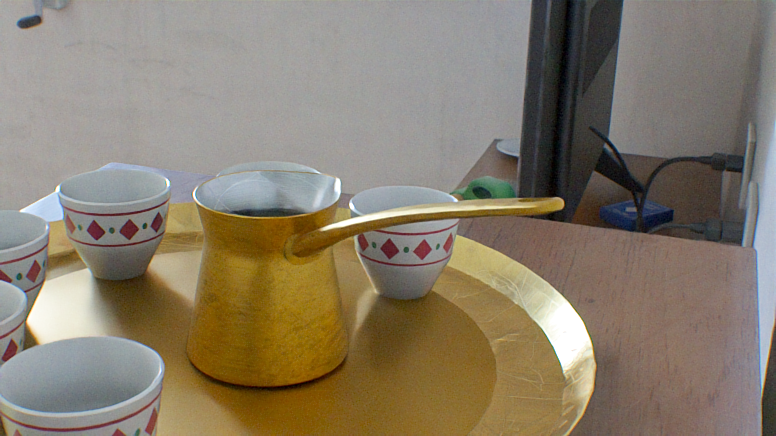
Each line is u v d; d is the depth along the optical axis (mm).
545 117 1197
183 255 651
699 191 1819
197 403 491
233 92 2289
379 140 2227
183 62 2301
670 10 1978
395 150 2224
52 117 2441
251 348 500
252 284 494
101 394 442
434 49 2131
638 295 628
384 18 2140
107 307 581
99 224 587
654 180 1866
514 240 702
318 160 2282
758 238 965
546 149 1239
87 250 598
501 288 617
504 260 626
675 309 611
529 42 1147
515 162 1936
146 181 636
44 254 542
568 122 1276
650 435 485
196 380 510
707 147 2038
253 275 494
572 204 1377
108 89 2375
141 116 2373
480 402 500
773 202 846
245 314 497
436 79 2150
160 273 625
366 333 562
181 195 761
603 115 1631
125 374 438
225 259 497
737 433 490
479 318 585
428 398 502
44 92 2426
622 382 530
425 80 2157
